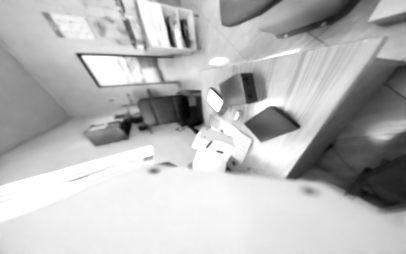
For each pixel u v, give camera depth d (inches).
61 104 96.00
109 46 92.87
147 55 108.53
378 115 22.12
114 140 55.78
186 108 53.35
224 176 2.63
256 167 17.42
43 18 72.97
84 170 43.35
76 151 50.35
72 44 83.62
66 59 85.88
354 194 20.34
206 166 9.50
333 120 12.96
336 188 28.71
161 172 2.62
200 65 76.05
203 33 60.91
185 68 101.54
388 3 15.00
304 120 9.41
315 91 8.14
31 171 39.80
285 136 11.40
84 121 90.43
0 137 53.76
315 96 8.24
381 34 19.03
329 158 31.57
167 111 50.63
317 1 17.67
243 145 17.98
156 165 3.15
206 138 13.15
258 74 11.56
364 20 19.90
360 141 25.39
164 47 59.05
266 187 2.18
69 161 43.99
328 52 6.95
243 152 18.66
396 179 19.62
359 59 6.08
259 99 12.53
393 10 14.88
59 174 39.96
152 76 216.99
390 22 17.46
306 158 18.33
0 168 42.08
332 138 20.82
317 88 7.99
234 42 45.50
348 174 29.23
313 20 22.90
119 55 99.43
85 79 96.13
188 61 90.59
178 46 62.09
